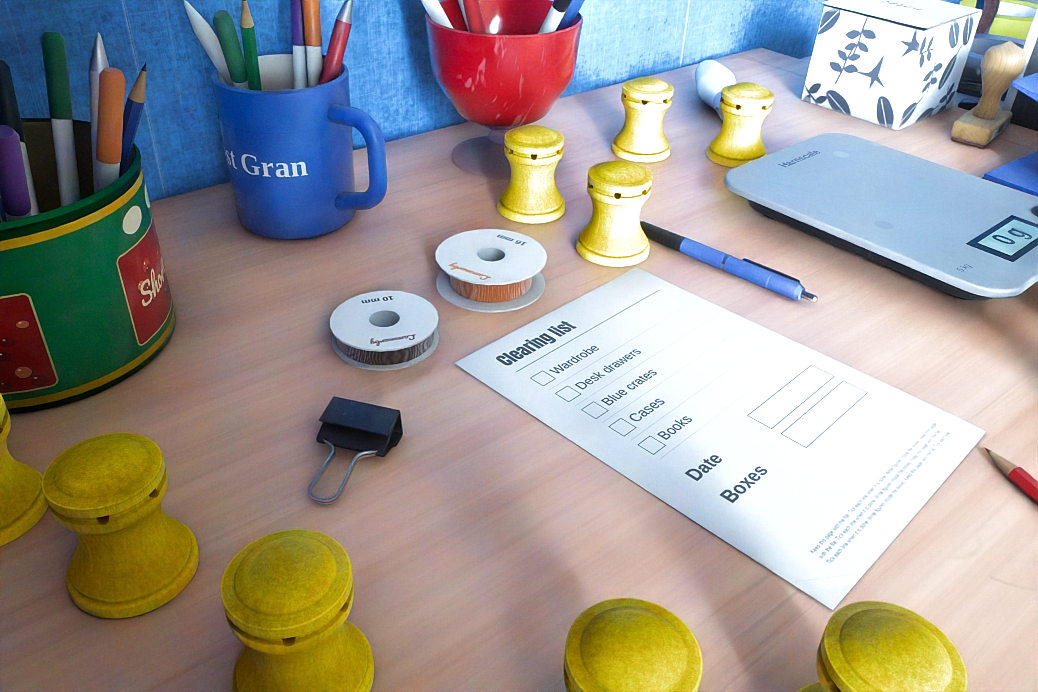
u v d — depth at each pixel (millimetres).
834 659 244
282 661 262
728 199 612
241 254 527
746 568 337
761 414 413
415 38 671
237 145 509
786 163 607
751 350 456
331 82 502
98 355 403
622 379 432
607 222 522
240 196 534
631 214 518
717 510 360
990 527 358
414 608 316
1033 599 328
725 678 296
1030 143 719
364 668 285
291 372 431
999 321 490
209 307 477
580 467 381
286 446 386
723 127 661
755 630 313
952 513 364
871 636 245
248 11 461
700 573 334
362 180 620
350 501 360
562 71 591
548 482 372
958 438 403
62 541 337
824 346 464
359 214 576
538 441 394
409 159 653
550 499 364
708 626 314
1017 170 653
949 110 780
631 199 507
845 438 400
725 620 316
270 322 467
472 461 382
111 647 299
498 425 402
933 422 412
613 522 354
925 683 235
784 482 375
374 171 509
